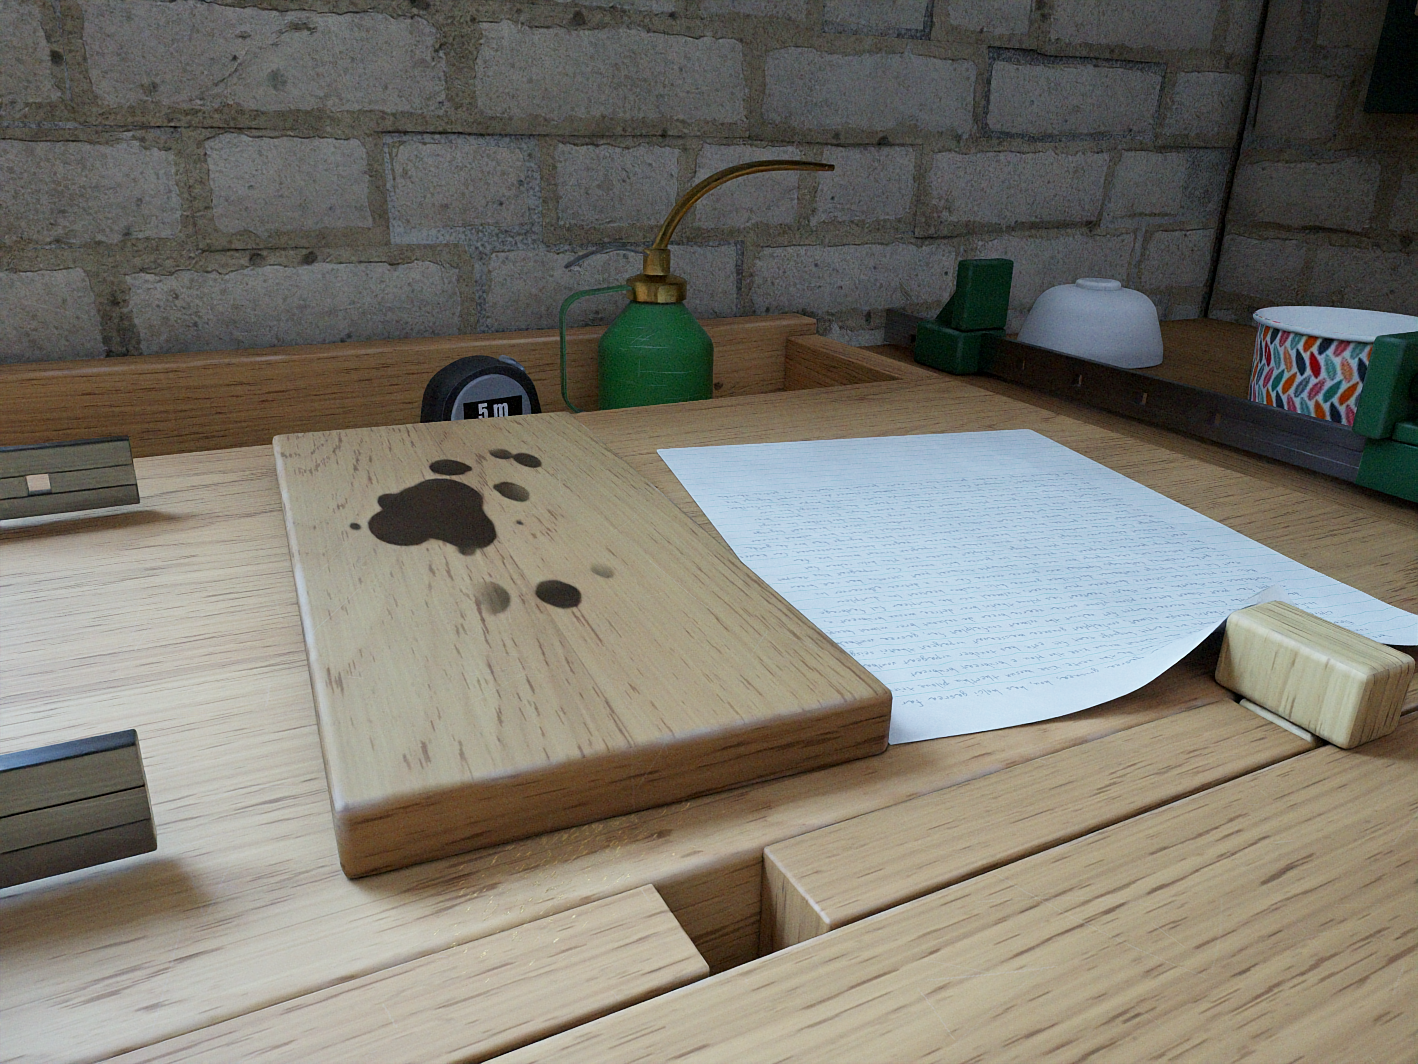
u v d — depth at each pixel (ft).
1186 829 0.832
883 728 0.904
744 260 2.760
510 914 0.724
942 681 1.041
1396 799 0.877
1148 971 0.690
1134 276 3.448
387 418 2.323
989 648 1.110
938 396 2.161
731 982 0.671
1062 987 0.675
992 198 3.052
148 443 2.116
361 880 0.752
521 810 0.783
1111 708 1.004
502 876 0.760
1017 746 0.938
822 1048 0.625
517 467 1.439
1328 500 1.806
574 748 0.800
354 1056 0.611
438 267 2.397
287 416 2.223
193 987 0.656
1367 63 3.060
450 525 1.226
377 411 2.307
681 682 0.898
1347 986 0.682
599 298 2.607
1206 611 1.211
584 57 2.386
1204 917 0.739
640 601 1.047
